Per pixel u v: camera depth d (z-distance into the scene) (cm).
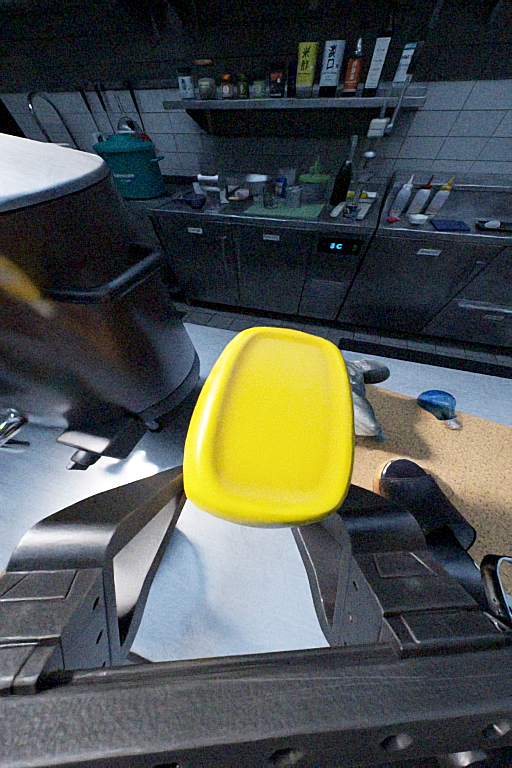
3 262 13.1
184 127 145.4
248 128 138.0
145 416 34.4
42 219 13.3
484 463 40.6
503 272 117.3
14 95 153.7
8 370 18.0
